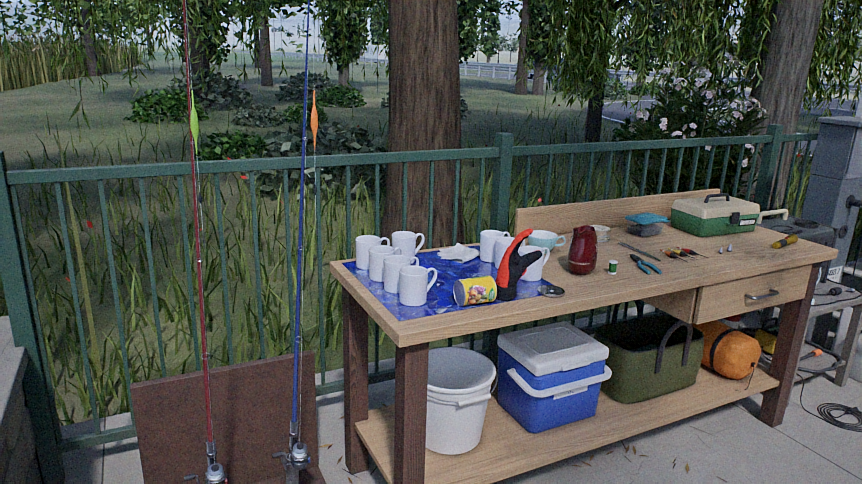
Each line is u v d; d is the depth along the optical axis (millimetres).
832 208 2976
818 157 3011
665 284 1925
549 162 2693
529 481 2205
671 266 2084
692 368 2406
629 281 1930
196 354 2211
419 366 1617
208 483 1696
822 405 2752
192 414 1930
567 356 2077
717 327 2573
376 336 2542
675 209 2540
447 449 1979
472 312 1661
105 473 2168
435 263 2035
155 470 1927
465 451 1998
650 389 2332
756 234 2509
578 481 2212
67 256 1925
